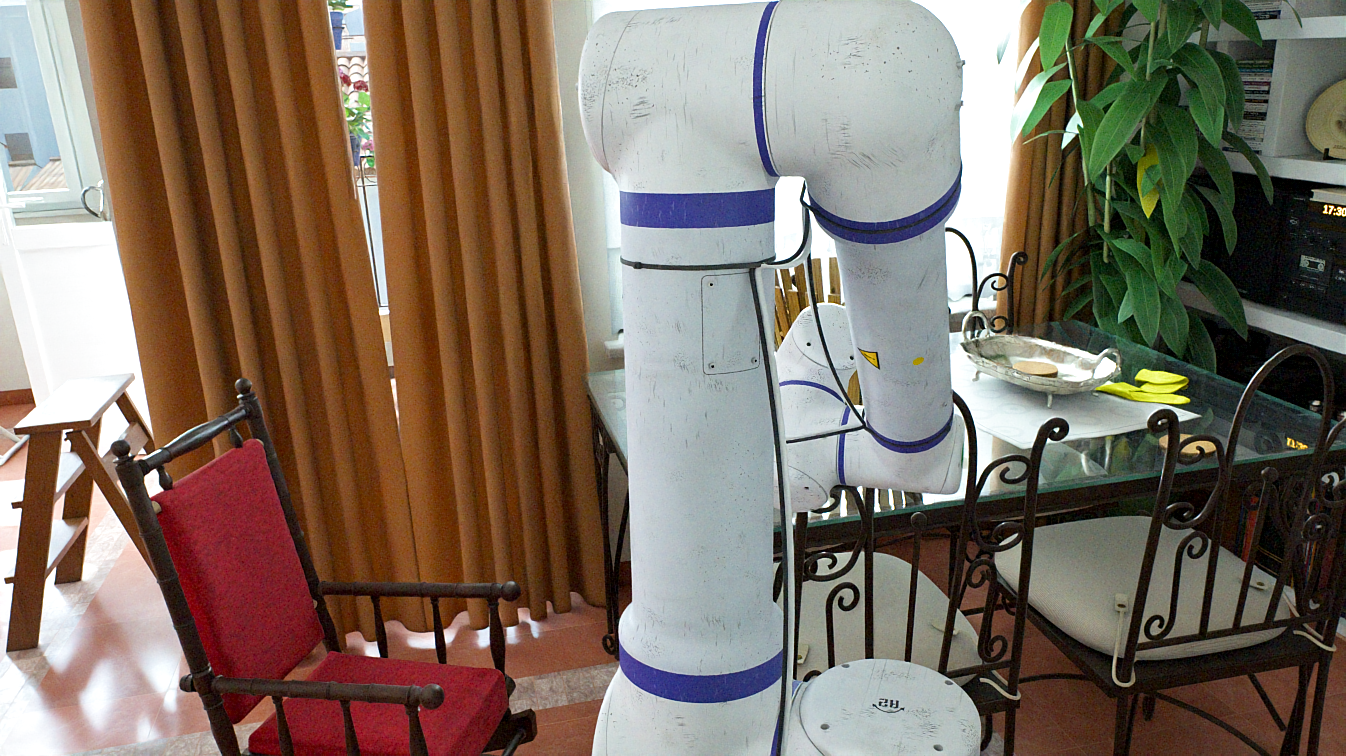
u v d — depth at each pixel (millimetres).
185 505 1682
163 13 2144
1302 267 2425
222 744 1724
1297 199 2412
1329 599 1650
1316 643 1694
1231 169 2589
